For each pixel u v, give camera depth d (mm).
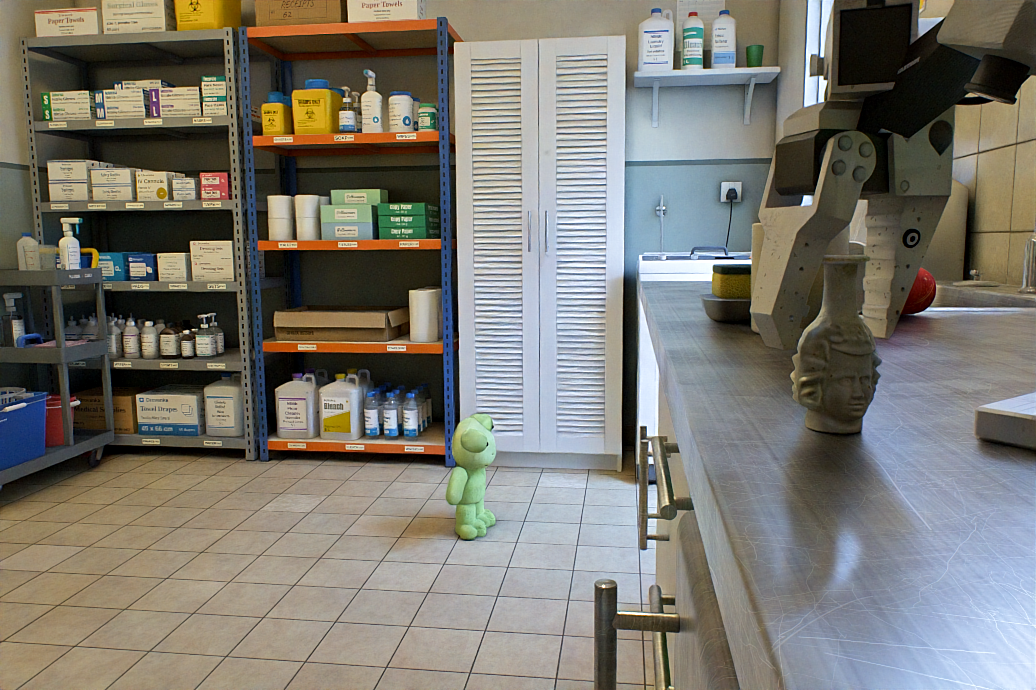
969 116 1546
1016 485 267
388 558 2496
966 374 482
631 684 1782
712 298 854
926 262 1529
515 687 1771
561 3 3613
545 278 3321
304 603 2191
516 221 3311
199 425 3684
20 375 3596
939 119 326
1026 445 311
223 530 2749
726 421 364
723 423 360
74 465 3569
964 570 200
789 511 244
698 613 327
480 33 3680
